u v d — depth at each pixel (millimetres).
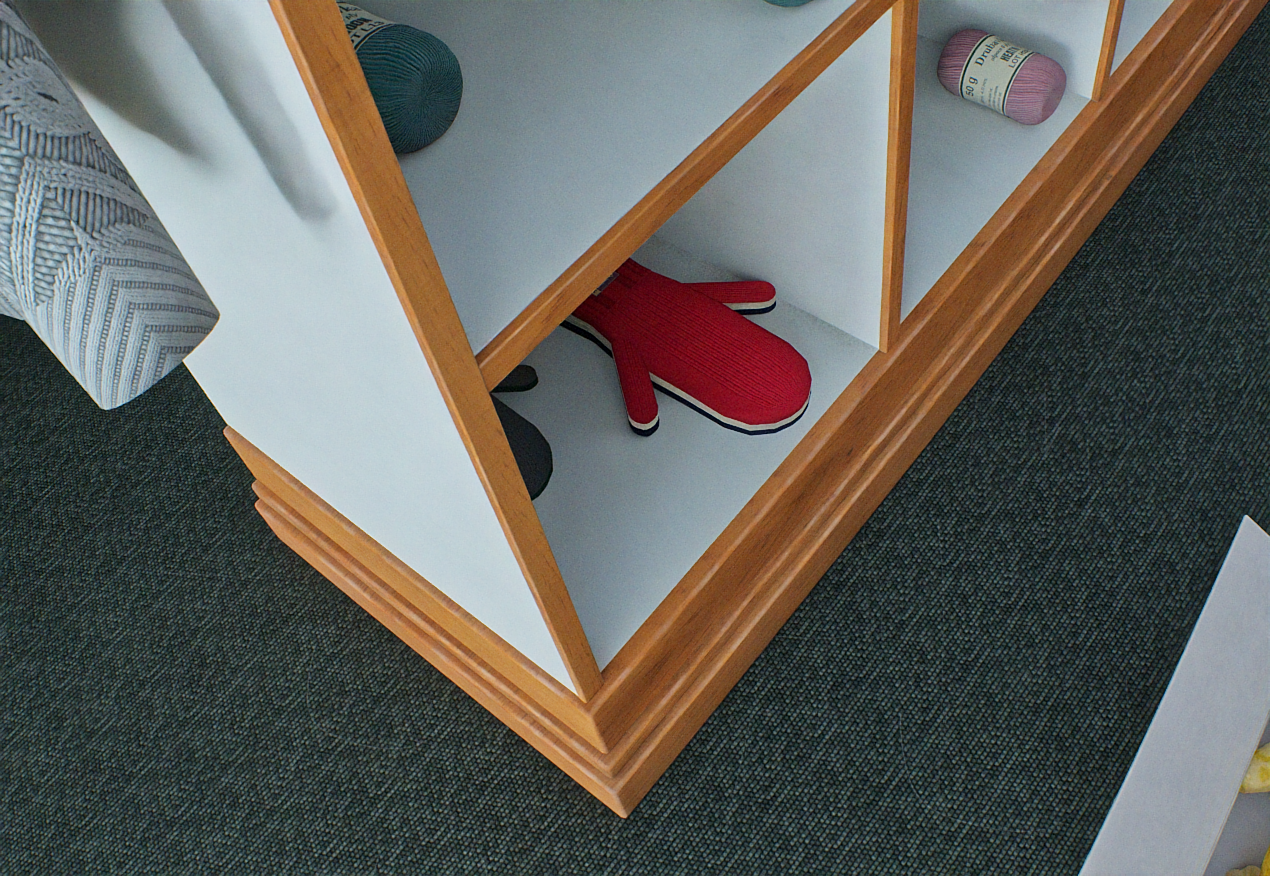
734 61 622
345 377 613
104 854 948
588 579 854
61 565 1126
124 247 378
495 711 953
